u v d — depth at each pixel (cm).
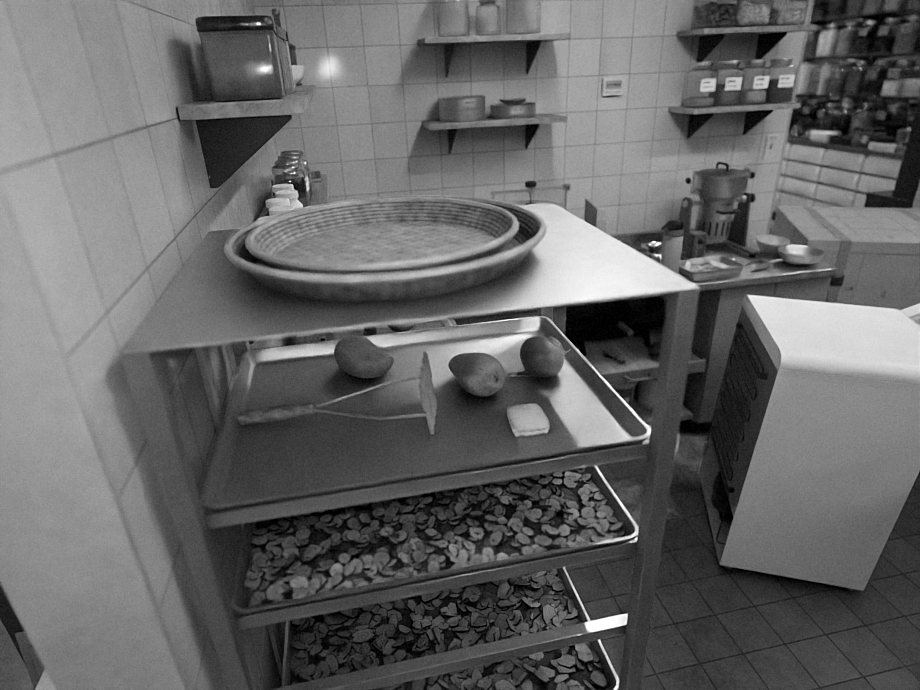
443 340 110.4
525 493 94.6
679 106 281.4
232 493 72.7
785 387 179.4
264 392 95.5
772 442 188.2
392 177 270.1
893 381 171.1
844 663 183.3
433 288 63.7
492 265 65.4
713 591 209.7
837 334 189.6
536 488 96.0
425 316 60.0
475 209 89.6
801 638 191.7
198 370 88.9
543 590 119.6
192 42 113.1
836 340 185.4
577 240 83.6
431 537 86.8
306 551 84.5
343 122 256.0
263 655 108.5
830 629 194.3
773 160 306.1
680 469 272.6
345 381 97.9
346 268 63.1
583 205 295.0
